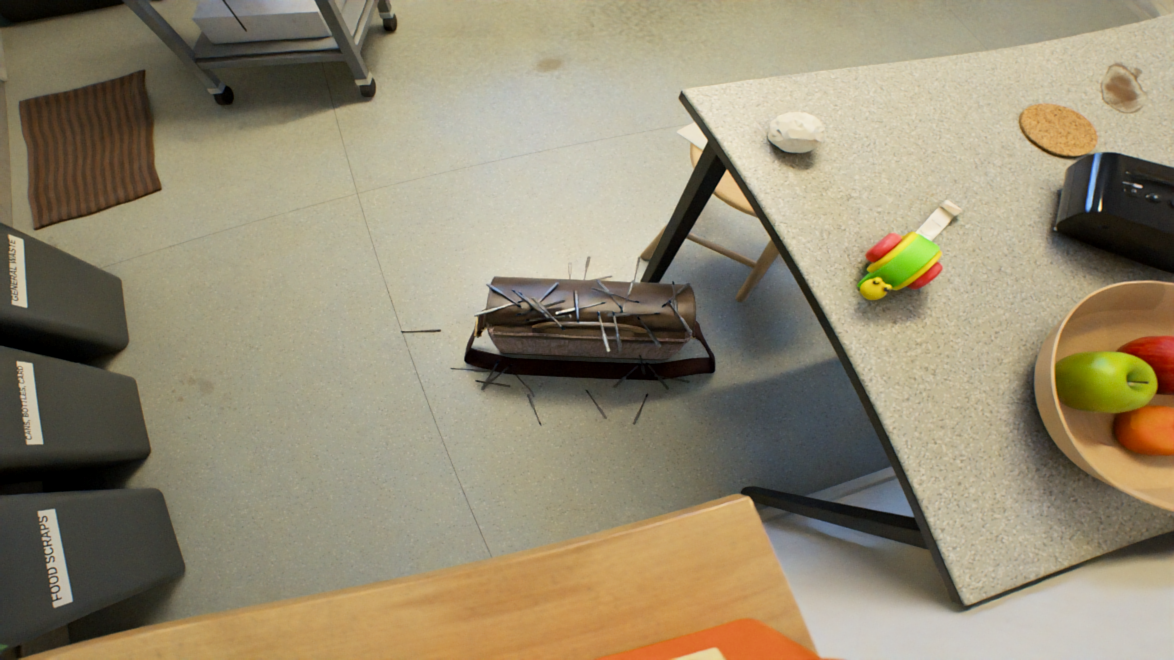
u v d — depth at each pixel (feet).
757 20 5.153
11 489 3.502
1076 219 1.638
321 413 3.974
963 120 1.932
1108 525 1.502
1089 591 1.381
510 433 3.954
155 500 3.634
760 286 4.288
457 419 3.977
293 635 0.804
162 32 3.734
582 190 4.507
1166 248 1.599
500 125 4.692
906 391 1.624
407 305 4.214
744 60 4.971
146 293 4.228
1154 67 2.041
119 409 3.661
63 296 3.456
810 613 1.838
